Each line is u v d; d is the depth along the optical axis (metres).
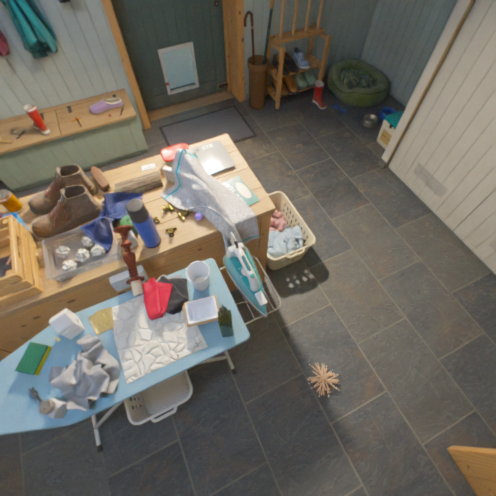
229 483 1.618
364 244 2.395
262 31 2.879
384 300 2.151
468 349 1.974
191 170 1.435
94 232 1.350
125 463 1.663
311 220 2.519
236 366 1.924
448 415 1.778
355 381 1.876
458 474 1.634
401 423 1.758
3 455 1.683
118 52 2.497
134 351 1.110
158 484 1.615
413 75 3.088
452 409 1.795
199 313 1.161
